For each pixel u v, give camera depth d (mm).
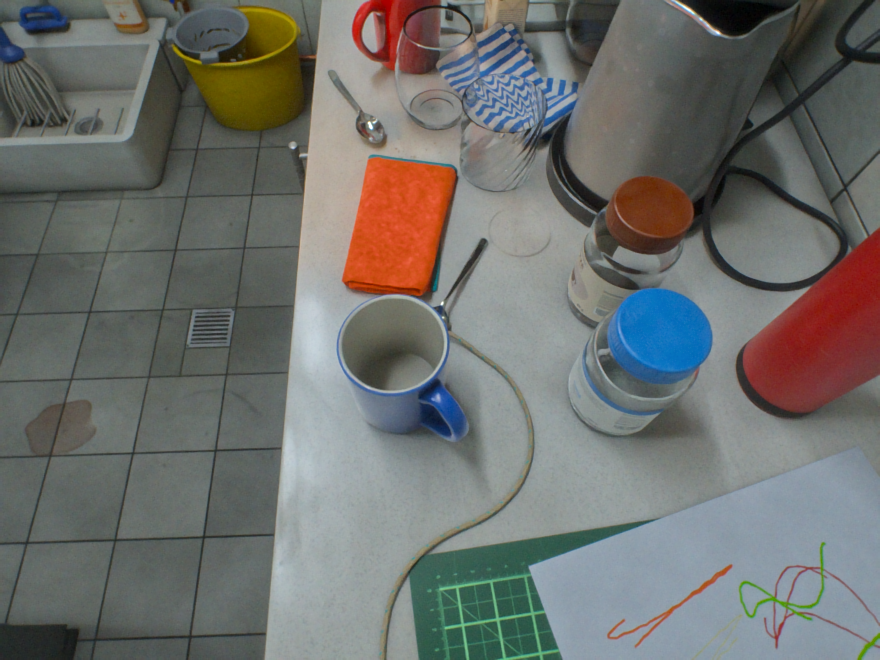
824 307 372
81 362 1441
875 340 349
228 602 1188
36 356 1447
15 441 1343
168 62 1810
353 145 603
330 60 667
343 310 509
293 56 1680
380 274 506
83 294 1535
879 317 336
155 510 1273
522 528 424
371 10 580
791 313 411
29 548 1232
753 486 437
